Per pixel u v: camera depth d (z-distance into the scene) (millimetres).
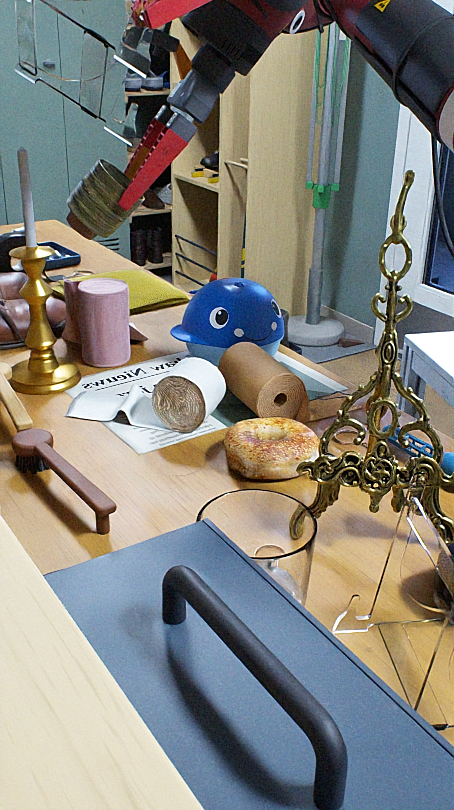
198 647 386
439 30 775
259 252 3491
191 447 843
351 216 3439
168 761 176
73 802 166
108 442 849
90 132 3640
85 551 681
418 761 331
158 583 428
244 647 339
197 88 1010
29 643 206
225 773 324
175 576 381
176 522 721
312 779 323
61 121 3550
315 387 979
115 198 1066
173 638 391
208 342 997
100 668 199
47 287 930
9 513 729
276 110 3265
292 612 410
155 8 653
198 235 4040
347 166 3391
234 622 350
